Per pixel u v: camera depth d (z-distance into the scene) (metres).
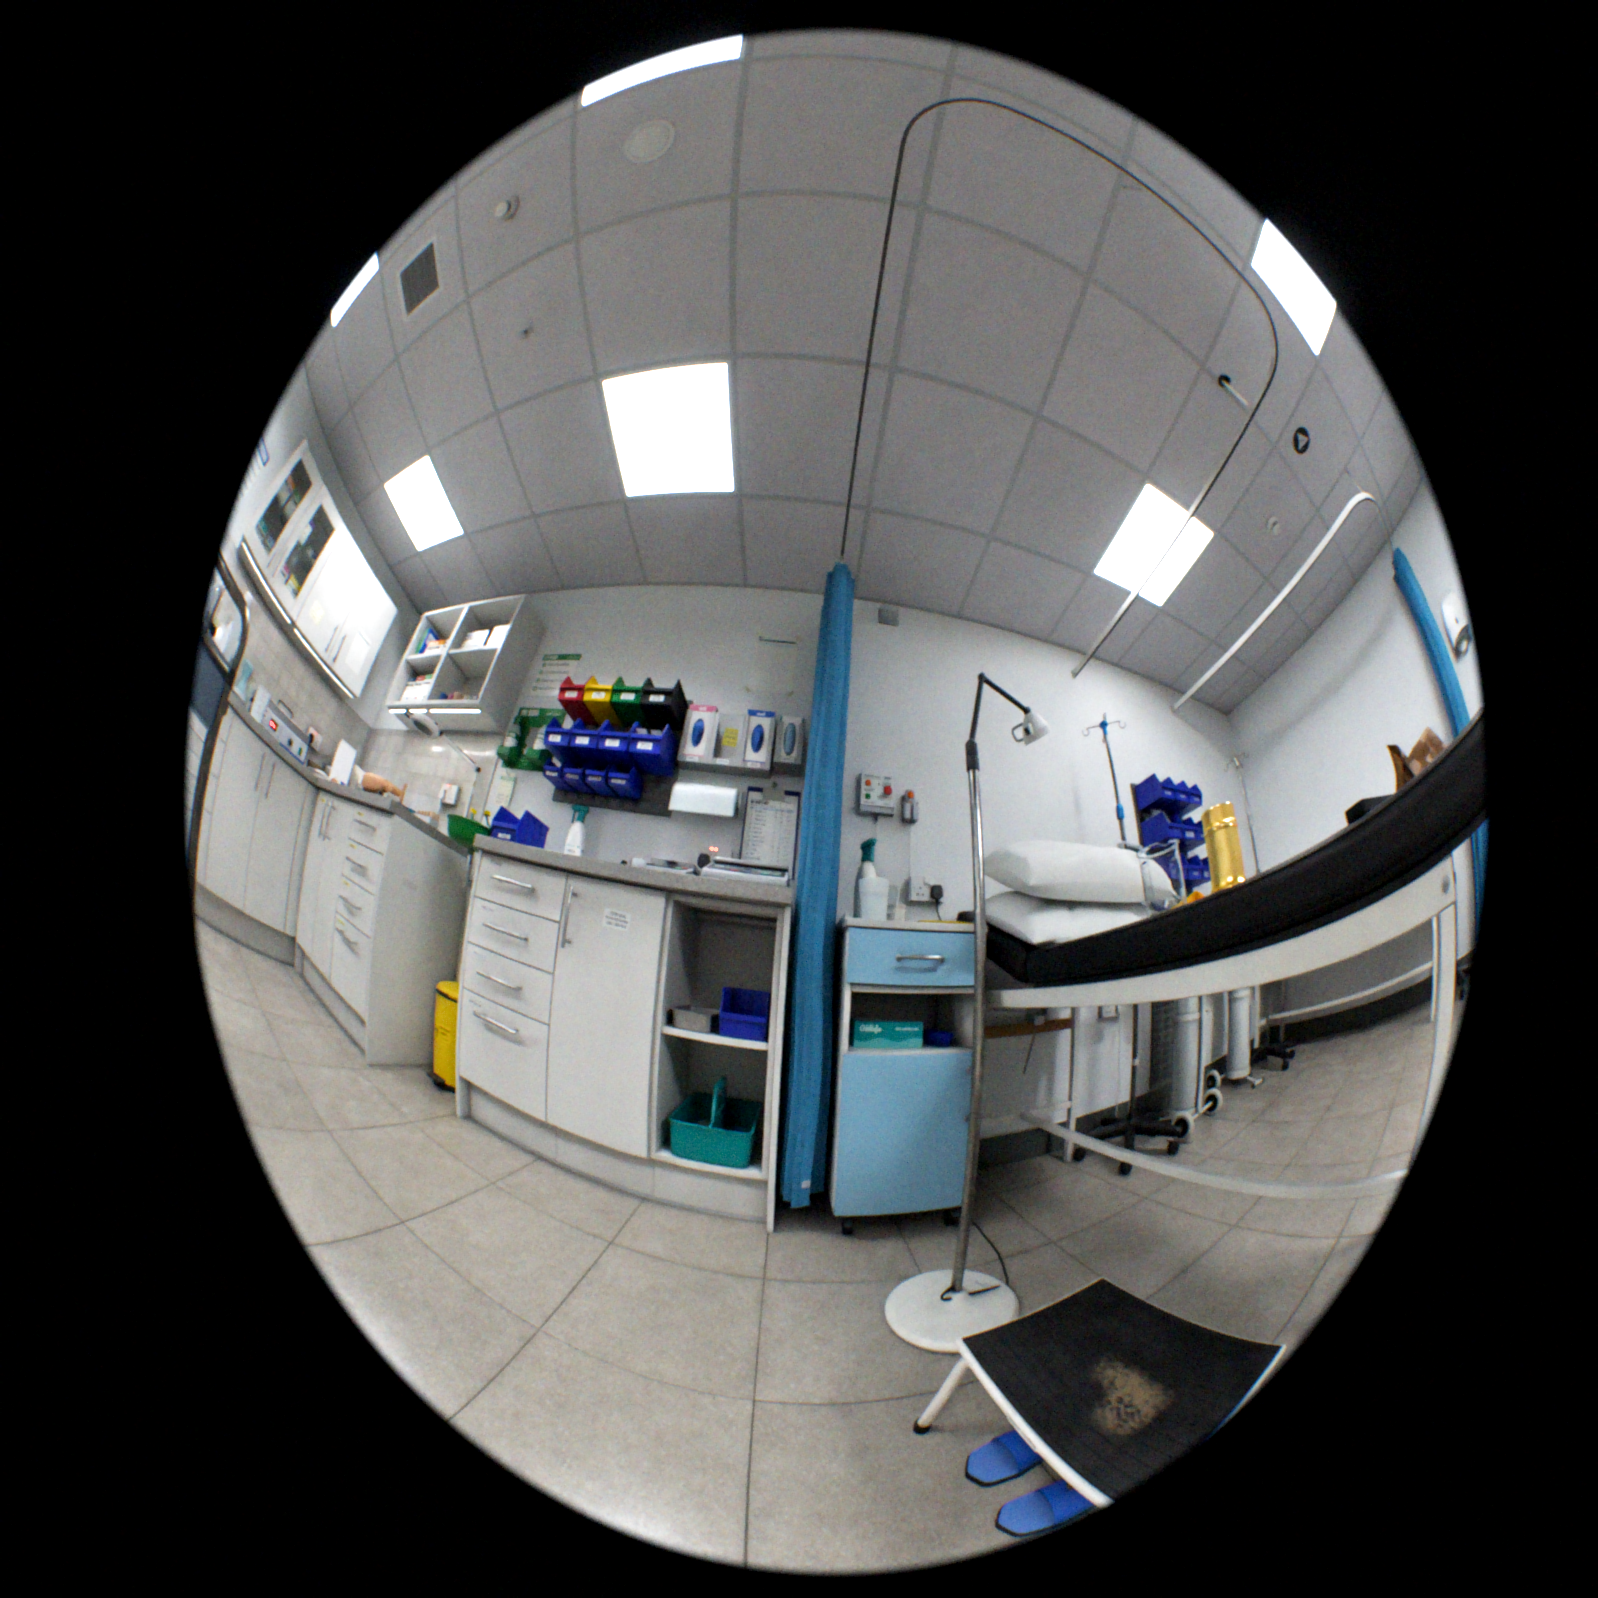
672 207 0.472
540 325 0.702
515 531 1.551
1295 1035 1.252
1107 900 1.007
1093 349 0.806
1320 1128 0.371
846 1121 0.944
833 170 0.421
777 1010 1.066
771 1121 0.960
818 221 0.598
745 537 1.790
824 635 1.559
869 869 1.350
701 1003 1.391
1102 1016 1.490
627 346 0.920
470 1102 0.837
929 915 1.609
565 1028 0.958
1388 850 0.119
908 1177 0.899
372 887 0.805
